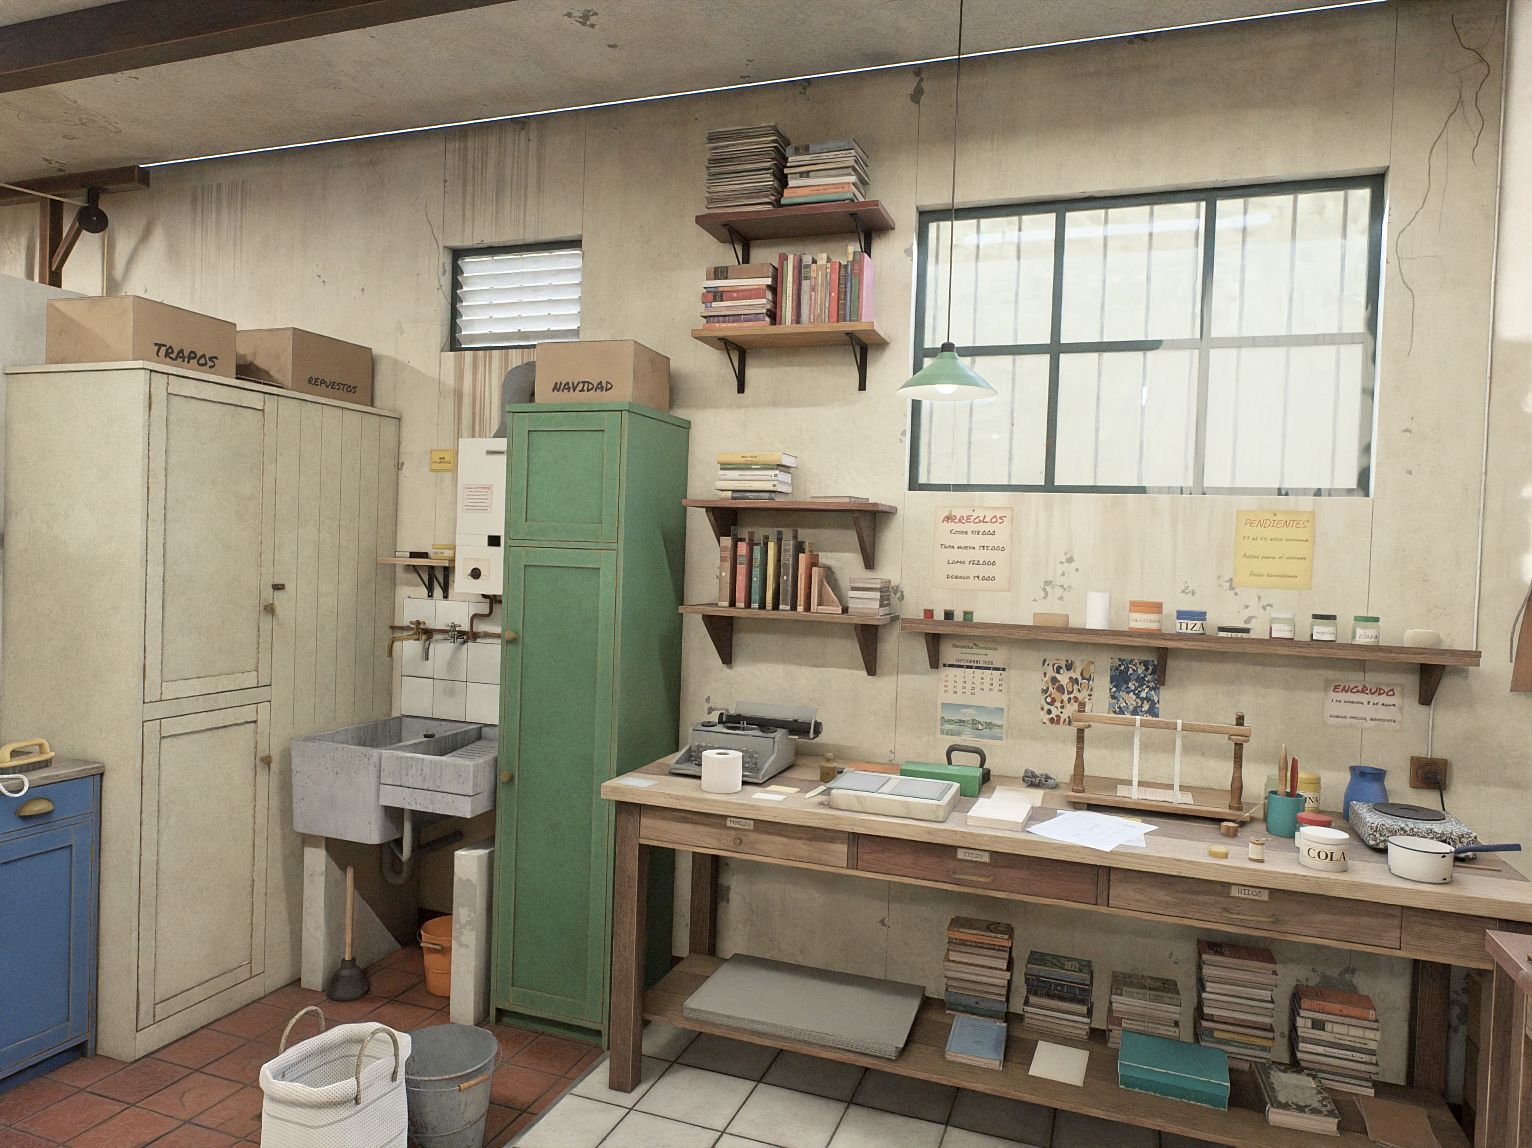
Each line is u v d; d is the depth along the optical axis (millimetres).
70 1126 2663
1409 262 2791
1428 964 2704
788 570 3201
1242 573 2941
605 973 3155
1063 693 3119
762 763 3056
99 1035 3029
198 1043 3117
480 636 3847
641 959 2948
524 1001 3259
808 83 3383
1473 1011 2690
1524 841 2713
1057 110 3108
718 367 3506
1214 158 2958
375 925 3737
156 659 3016
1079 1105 2561
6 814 2751
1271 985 2743
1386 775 2823
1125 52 3039
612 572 3132
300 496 3513
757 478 3246
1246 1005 2761
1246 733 2652
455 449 3886
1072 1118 2871
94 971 3008
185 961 3164
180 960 3146
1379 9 2810
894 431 3294
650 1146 2666
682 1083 2984
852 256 3119
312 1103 2122
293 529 3490
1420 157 2780
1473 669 2749
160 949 3079
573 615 3191
